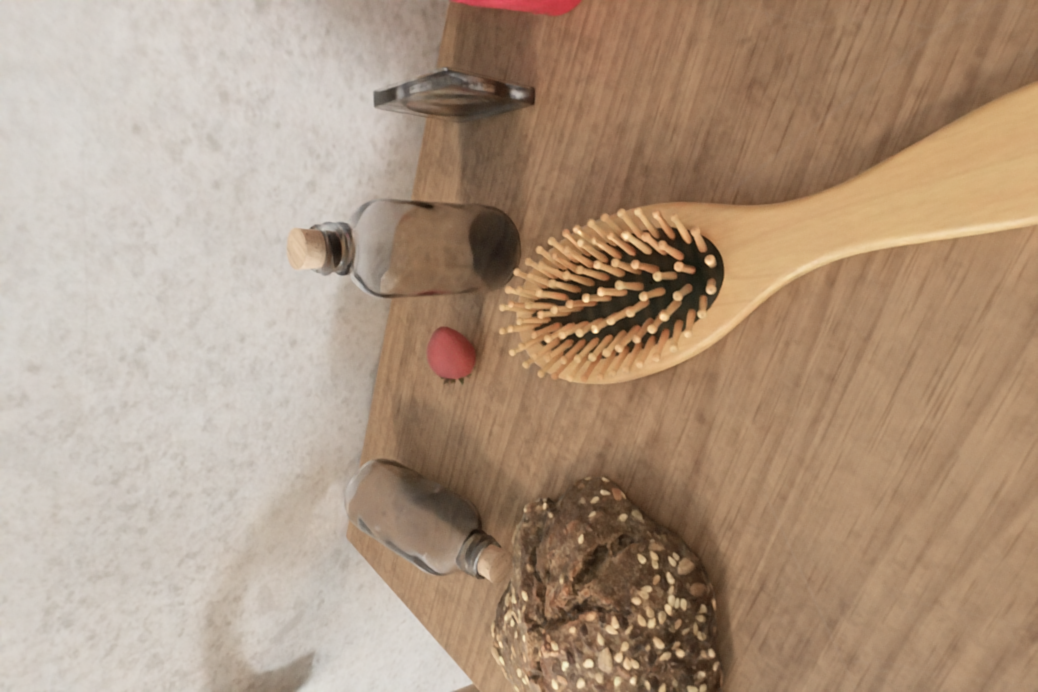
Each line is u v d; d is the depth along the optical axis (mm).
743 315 229
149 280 292
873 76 203
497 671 349
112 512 327
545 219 298
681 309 240
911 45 196
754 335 236
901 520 209
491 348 329
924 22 193
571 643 253
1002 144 174
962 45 187
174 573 367
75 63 243
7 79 232
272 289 335
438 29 336
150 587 361
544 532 287
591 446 292
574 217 287
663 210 245
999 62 182
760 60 226
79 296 276
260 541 400
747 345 239
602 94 271
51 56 237
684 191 250
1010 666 193
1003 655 194
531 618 271
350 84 317
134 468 325
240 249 314
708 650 246
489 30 311
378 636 524
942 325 197
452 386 353
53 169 252
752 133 230
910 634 210
